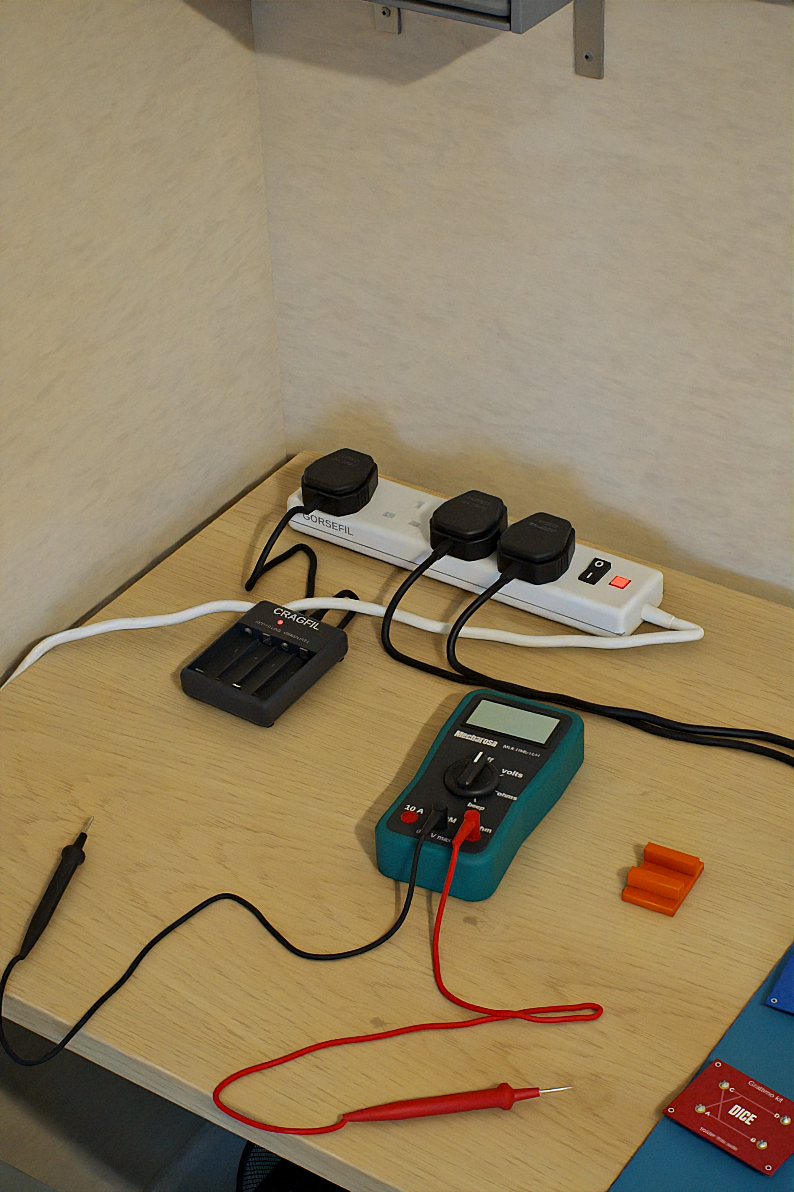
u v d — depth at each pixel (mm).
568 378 1704
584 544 1734
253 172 1758
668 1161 1255
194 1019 1358
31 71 1518
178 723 1581
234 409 1832
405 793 1461
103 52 1573
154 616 1649
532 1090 1290
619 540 1757
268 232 1798
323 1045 1334
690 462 1680
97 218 1620
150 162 1651
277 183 1768
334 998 1367
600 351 1675
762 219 1541
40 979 1389
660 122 1548
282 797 1515
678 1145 1264
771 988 1356
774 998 1335
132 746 1563
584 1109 1291
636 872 1421
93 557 1735
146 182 1654
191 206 1706
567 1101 1296
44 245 1582
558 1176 1253
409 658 1621
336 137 1712
